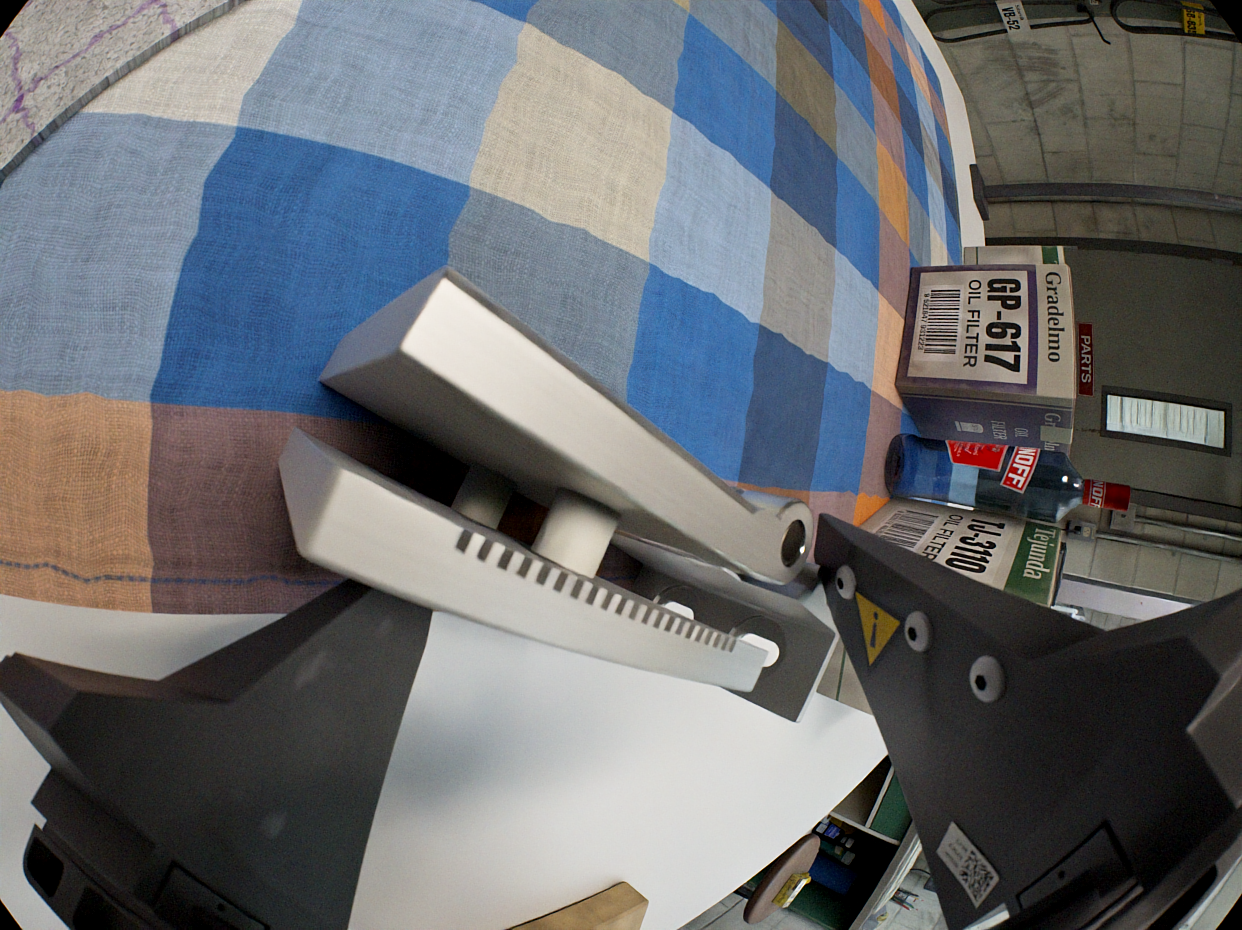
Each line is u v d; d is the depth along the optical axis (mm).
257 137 68
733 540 71
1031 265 220
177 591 71
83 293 51
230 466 78
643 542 110
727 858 237
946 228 359
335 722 60
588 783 152
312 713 55
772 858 290
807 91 190
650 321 142
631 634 60
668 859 195
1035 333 212
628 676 157
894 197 266
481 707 122
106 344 56
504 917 134
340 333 89
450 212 100
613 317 133
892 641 67
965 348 244
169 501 69
